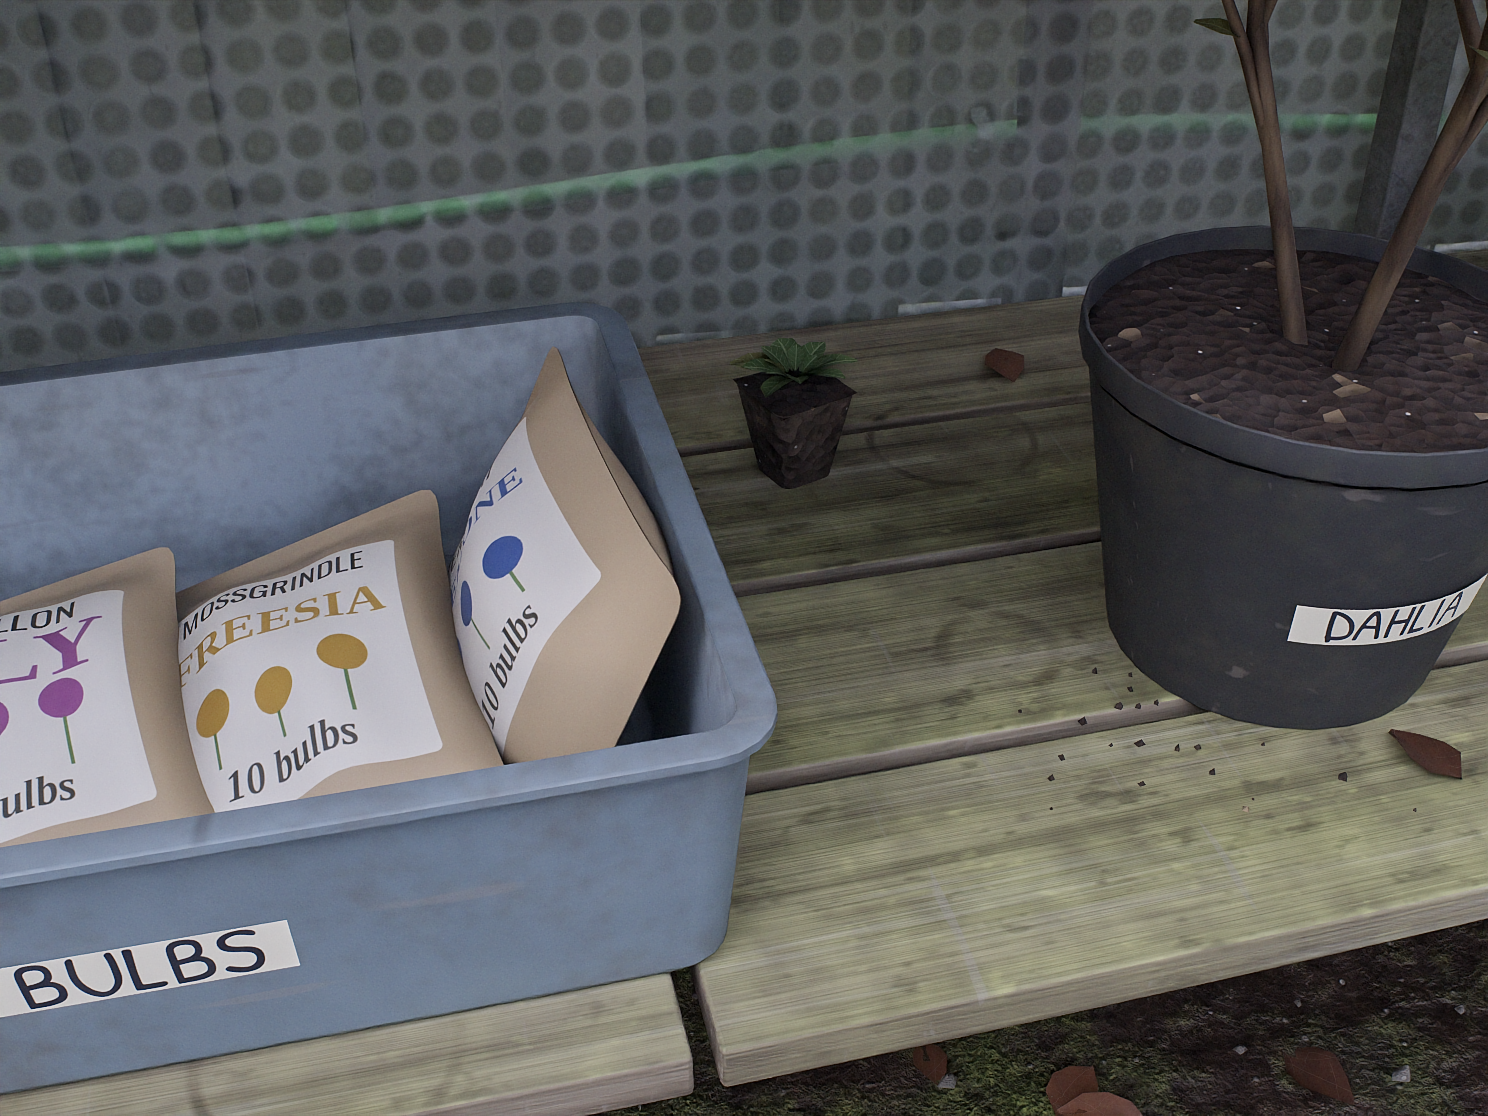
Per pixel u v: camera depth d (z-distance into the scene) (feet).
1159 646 1.832
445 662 1.633
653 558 1.481
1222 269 1.918
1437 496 1.544
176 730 1.584
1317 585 1.638
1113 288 1.882
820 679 1.897
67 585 1.811
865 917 1.586
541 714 1.543
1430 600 1.671
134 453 1.946
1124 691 1.870
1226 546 1.656
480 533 1.644
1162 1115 2.722
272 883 1.305
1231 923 1.570
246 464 1.988
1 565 1.977
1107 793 1.728
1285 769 1.754
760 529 2.165
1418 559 1.609
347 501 2.046
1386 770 1.749
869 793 1.734
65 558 1.993
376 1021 1.457
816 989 1.511
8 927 1.265
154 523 1.998
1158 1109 2.735
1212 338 1.761
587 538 1.545
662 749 1.314
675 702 1.649
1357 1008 2.910
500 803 1.279
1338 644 1.691
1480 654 1.945
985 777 1.752
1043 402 2.461
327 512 2.047
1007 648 1.941
